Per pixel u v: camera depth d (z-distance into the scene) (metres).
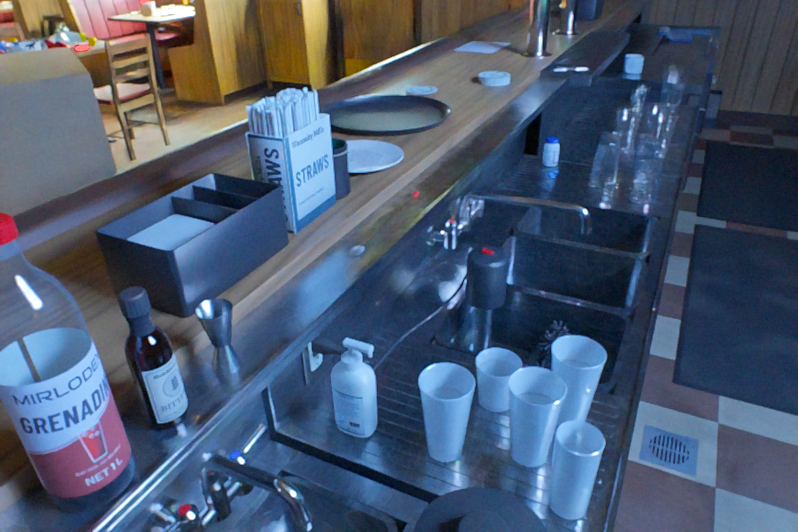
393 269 1.338
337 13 6.107
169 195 0.904
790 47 4.528
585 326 1.366
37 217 1.027
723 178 3.922
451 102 1.721
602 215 1.808
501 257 1.228
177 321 0.792
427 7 5.645
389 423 1.046
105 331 0.776
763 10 4.497
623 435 1.009
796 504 1.756
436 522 0.615
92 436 0.531
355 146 1.361
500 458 0.970
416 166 1.282
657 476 1.856
